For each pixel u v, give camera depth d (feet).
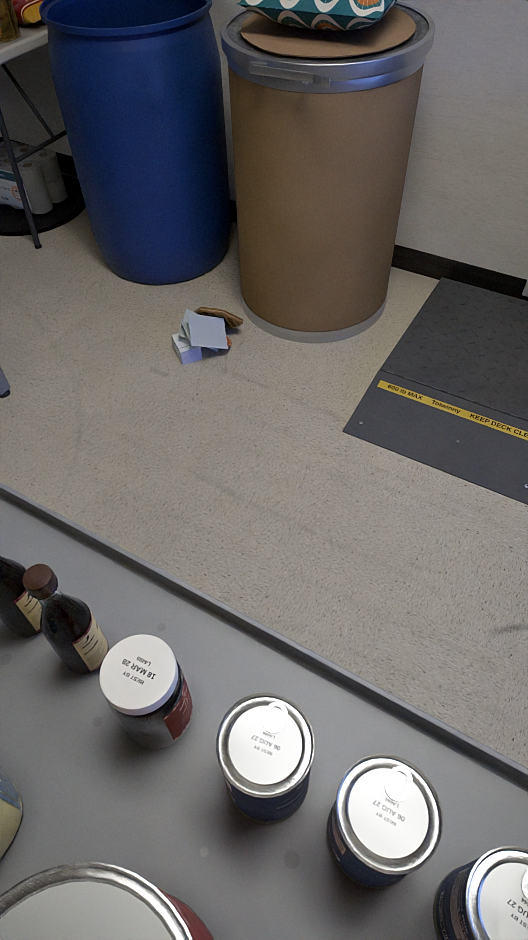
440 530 5.623
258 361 7.173
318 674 2.015
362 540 5.583
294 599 5.234
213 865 1.693
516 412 6.323
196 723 1.932
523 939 1.291
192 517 5.805
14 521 2.445
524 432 6.172
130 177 6.980
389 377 6.727
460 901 1.377
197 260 8.008
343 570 5.395
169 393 6.882
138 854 1.715
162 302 7.959
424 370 6.767
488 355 6.887
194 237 7.720
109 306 7.941
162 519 5.802
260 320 7.452
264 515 5.792
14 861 1.715
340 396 6.763
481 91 6.340
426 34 5.388
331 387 6.858
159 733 1.765
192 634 2.119
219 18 7.215
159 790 1.815
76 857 1.716
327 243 6.329
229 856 1.705
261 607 5.197
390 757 1.511
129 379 7.050
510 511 5.730
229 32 5.636
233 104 5.898
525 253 7.254
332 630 5.047
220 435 6.455
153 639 1.715
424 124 6.845
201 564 5.480
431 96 6.614
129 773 1.847
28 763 1.875
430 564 5.404
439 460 6.113
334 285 6.737
